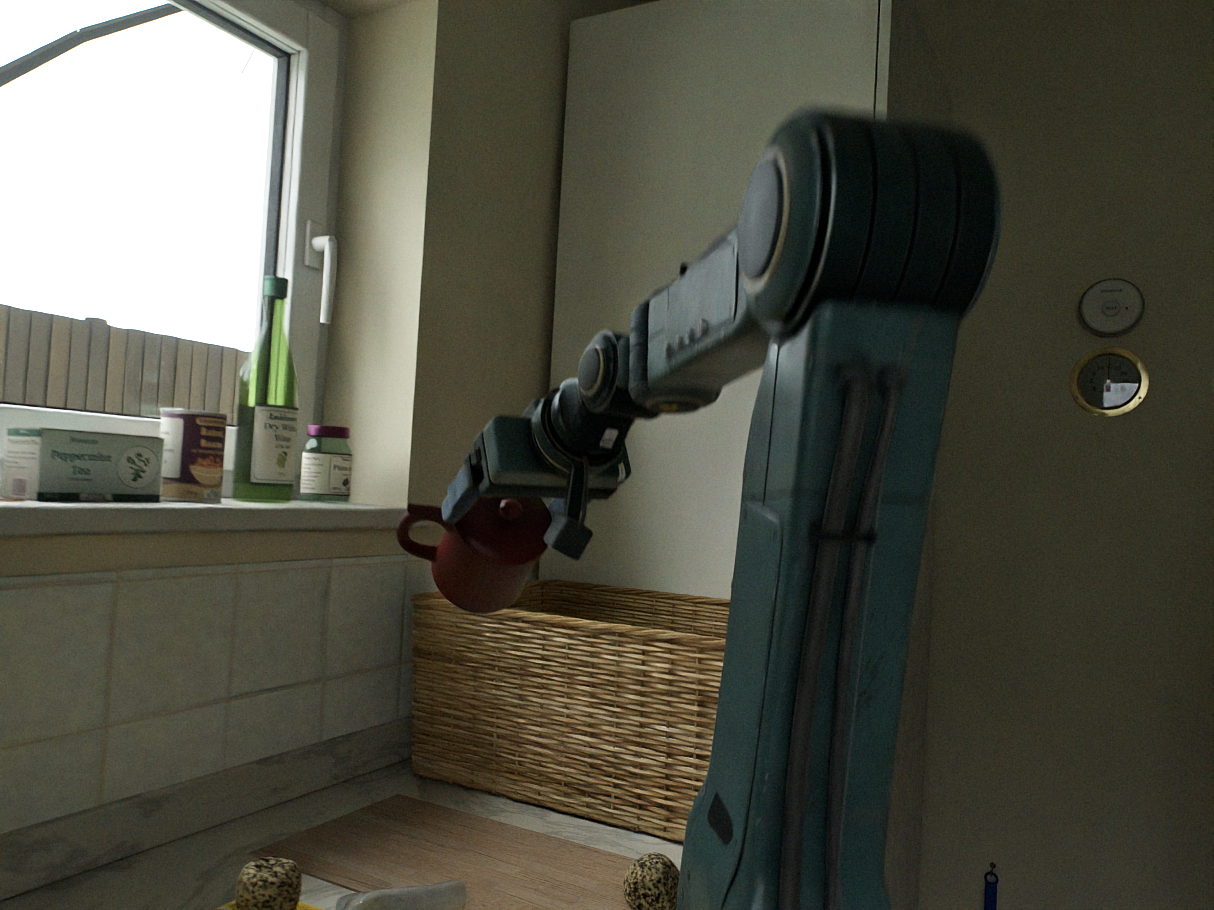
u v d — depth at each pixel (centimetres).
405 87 140.3
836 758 31.2
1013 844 180.0
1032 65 186.3
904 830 170.6
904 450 30.4
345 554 125.0
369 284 141.6
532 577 164.3
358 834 105.2
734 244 39.2
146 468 103.1
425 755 126.2
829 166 28.1
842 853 32.3
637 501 155.4
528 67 159.4
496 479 67.5
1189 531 169.0
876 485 29.8
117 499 100.3
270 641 113.2
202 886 90.7
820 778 31.7
